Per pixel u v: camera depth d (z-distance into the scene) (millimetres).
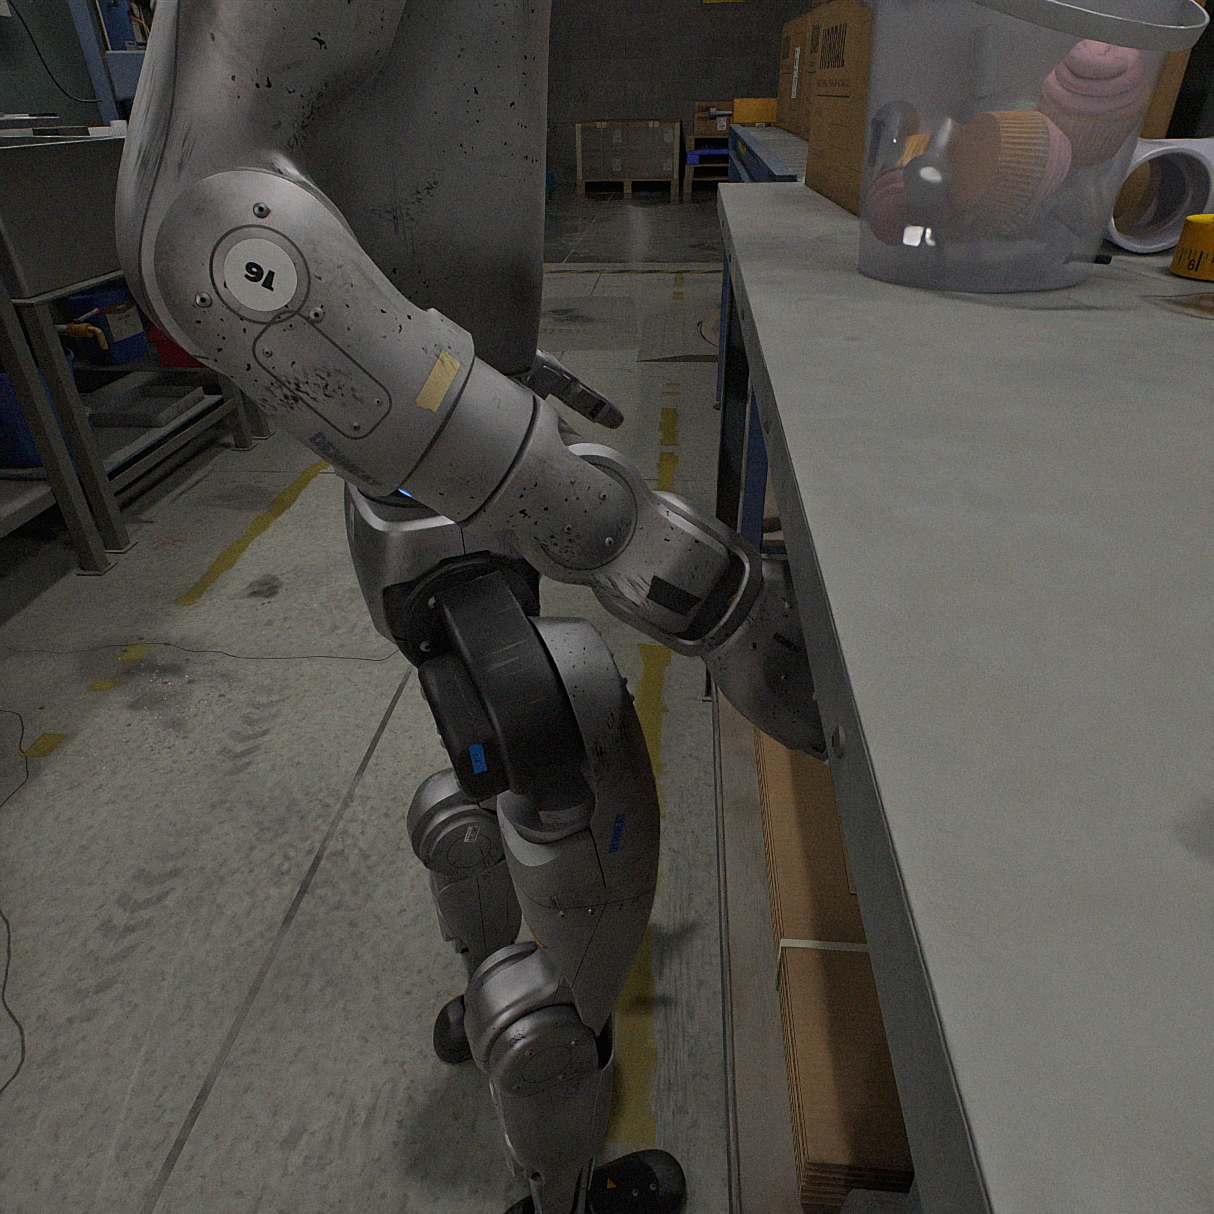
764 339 454
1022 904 141
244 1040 1026
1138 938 135
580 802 516
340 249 270
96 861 1269
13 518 1811
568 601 1888
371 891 1212
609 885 551
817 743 410
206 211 254
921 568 238
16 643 1776
